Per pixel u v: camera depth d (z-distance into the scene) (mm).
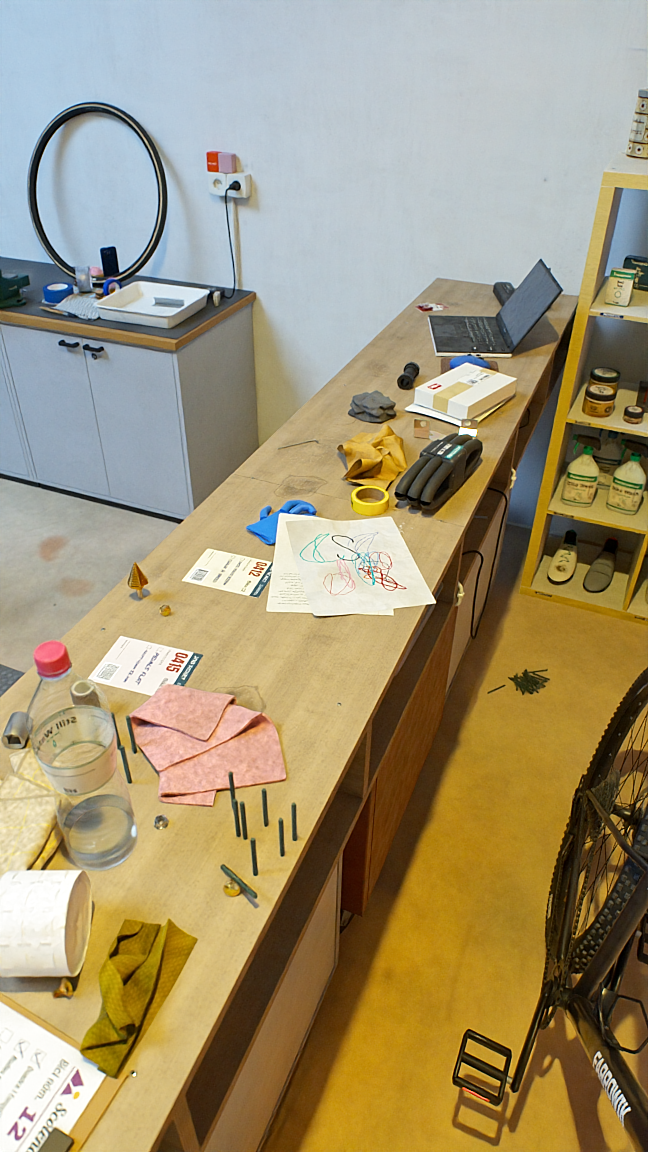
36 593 2953
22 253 3598
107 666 1203
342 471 1694
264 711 1131
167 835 964
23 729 1067
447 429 1858
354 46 2579
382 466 1659
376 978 1807
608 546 3062
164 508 3288
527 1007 1755
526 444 2203
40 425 3305
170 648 1237
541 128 2500
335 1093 1615
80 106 3044
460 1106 1596
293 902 1093
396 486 1540
